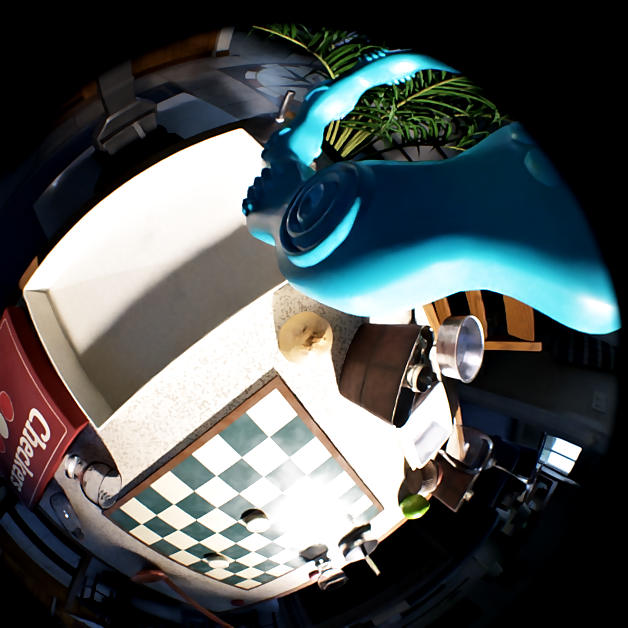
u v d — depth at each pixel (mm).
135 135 155
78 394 157
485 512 833
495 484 1189
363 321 259
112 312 186
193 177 179
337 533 310
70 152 441
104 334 186
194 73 466
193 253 198
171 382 216
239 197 197
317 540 302
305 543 297
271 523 270
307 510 281
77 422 170
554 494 1056
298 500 273
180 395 221
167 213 182
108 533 216
